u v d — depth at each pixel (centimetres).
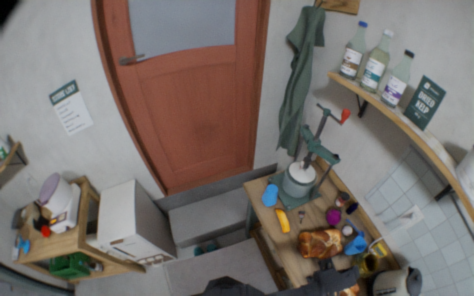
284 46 69.2
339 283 31.8
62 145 48.2
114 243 64.7
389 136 50.4
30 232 36.4
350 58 39.1
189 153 109.2
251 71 81.3
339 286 31.3
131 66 51.1
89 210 87.9
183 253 130.0
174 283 61.8
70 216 48.3
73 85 35.5
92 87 42.7
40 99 25.6
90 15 19.6
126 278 105.0
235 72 78.6
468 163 16.3
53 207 41.3
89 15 19.2
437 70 21.9
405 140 44.0
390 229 57.7
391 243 58.0
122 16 31.1
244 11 52.4
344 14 41.4
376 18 30.9
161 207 126.5
